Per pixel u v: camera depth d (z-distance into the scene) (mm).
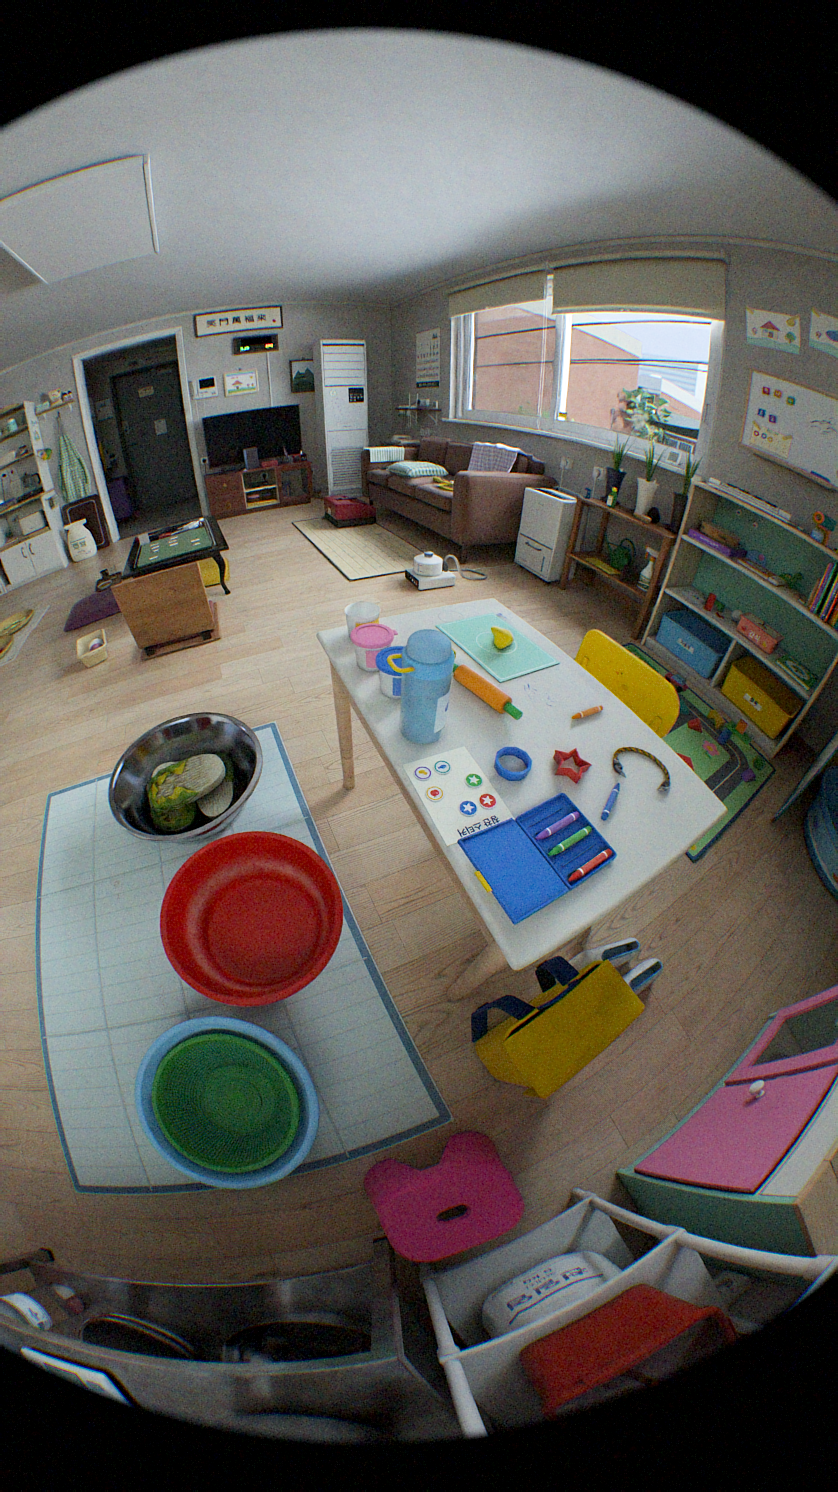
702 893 838
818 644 973
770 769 1117
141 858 989
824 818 777
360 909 905
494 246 1142
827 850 734
